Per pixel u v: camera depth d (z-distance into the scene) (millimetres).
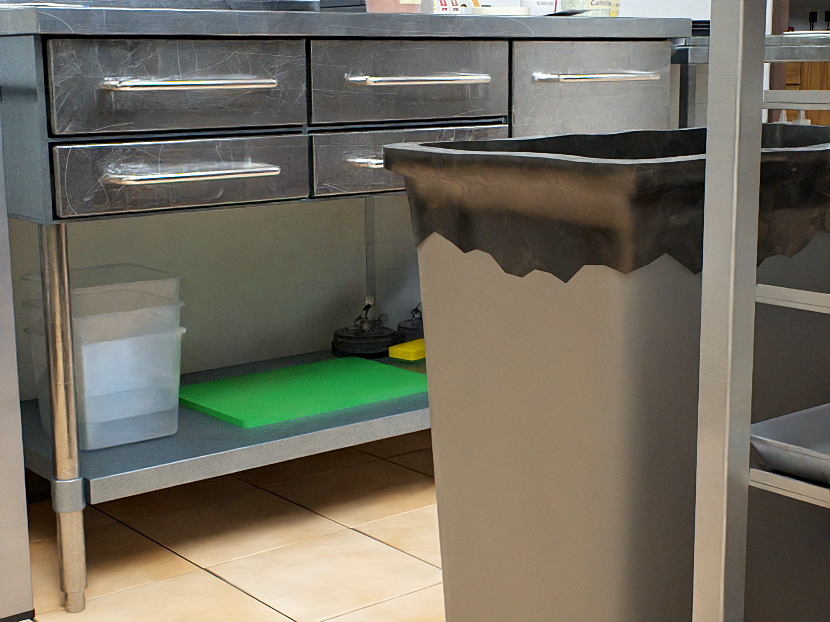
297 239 2895
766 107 782
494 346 1012
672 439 962
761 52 775
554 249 937
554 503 989
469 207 997
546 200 932
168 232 2698
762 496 1045
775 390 1030
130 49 1951
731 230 785
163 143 2005
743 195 783
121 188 1972
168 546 2344
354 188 2236
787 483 803
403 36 2228
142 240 2664
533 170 919
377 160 2197
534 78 2456
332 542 2353
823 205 1017
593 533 964
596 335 927
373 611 2055
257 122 2101
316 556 2288
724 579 824
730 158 778
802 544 1093
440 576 2192
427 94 2305
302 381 2596
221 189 2077
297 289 2913
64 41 1887
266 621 2023
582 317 933
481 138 2396
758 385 1015
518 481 1017
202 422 2353
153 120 1989
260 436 2261
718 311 799
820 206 1014
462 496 1075
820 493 786
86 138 1948
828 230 1029
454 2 2950
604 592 970
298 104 2144
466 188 994
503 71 2406
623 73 2530
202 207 2087
